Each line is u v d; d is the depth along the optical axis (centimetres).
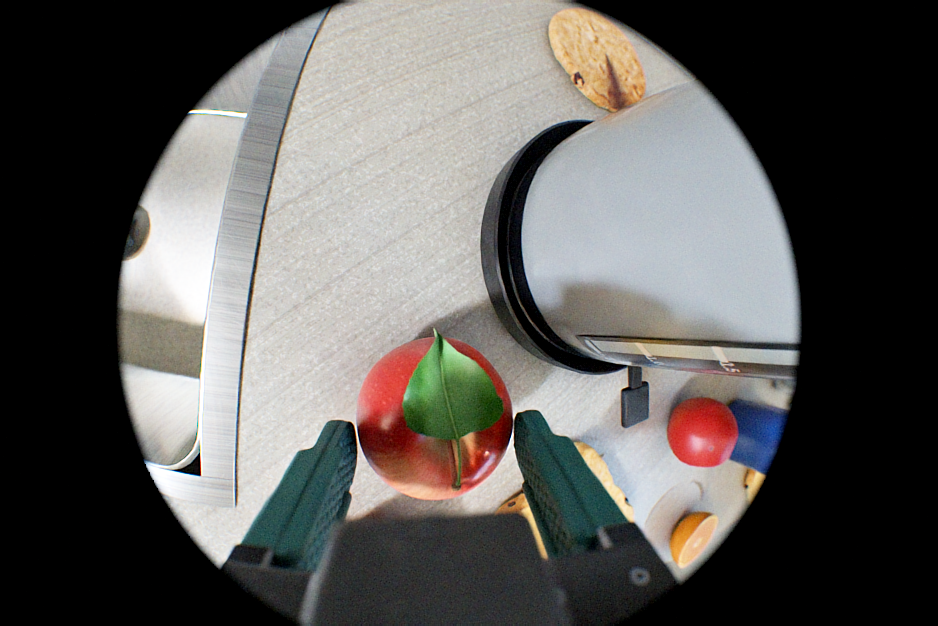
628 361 15.4
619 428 25.2
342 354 17.2
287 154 15.3
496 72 18.8
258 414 15.9
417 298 18.4
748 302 8.0
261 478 16.1
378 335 17.8
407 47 16.7
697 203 8.3
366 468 18.2
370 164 16.8
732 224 7.6
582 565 5.4
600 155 11.9
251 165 14.5
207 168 24.9
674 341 11.2
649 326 11.8
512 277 18.8
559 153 15.1
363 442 12.8
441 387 12.1
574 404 23.2
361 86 16.2
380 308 17.7
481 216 19.3
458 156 18.5
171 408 20.3
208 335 14.6
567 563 5.5
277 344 16.0
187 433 17.9
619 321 12.9
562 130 18.5
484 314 20.0
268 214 15.3
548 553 9.0
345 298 17.0
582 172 12.7
